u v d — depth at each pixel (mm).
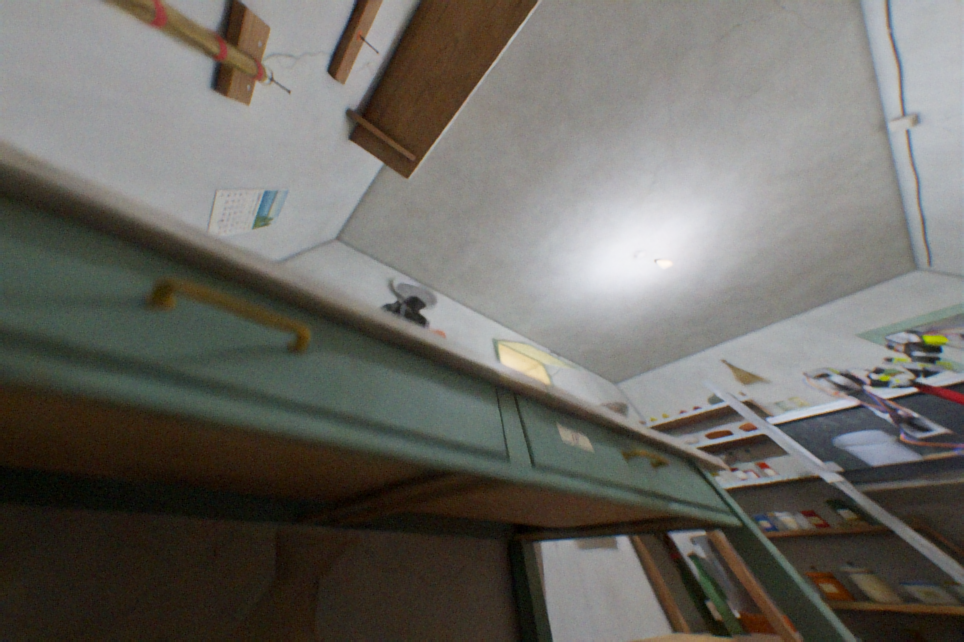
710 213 1737
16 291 150
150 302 186
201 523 508
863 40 1172
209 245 235
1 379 128
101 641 372
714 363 2640
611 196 1661
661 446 580
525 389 402
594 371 3100
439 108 907
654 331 2585
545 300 2295
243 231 845
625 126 1400
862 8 1106
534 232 1838
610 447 439
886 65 1206
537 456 307
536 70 1245
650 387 2948
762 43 1180
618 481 368
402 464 306
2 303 143
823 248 1921
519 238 1871
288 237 1180
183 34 310
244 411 171
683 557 1245
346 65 648
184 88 416
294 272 276
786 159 1510
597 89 1294
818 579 1433
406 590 605
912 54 1128
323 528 606
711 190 1633
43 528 412
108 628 382
